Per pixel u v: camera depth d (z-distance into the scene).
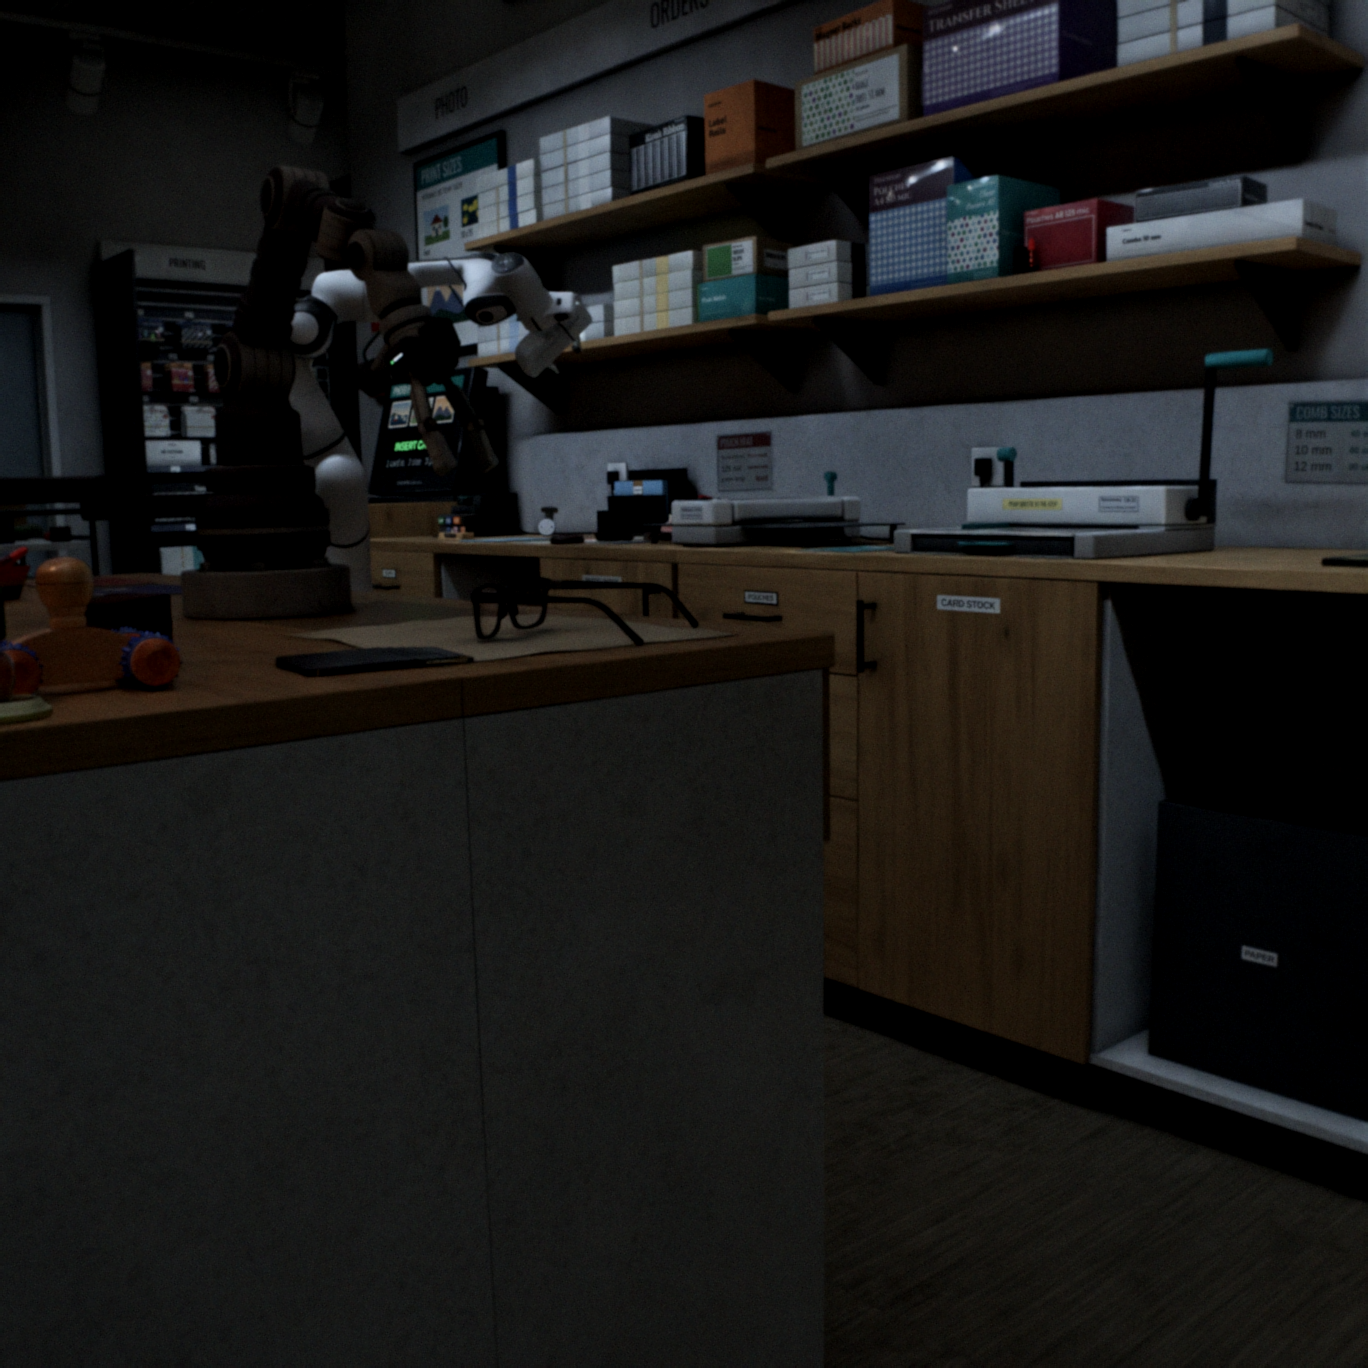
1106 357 2.758
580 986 0.991
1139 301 2.687
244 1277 0.839
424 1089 0.913
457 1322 0.948
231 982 0.816
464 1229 0.945
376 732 0.865
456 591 3.589
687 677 1.029
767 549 2.734
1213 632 2.307
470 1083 0.937
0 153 6.637
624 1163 1.035
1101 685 2.120
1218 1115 2.095
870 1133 2.177
